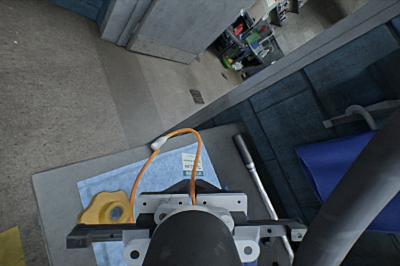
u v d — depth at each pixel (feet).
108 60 4.135
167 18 4.343
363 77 1.354
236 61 12.754
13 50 2.693
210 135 1.252
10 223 1.971
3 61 2.537
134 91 4.387
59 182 0.469
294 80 1.667
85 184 0.509
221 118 2.284
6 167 2.125
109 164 0.594
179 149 0.908
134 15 3.935
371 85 1.331
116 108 3.747
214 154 1.184
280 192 1.912
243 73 15.754
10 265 1.853
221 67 11.888
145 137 4.046
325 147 1.290
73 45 3.560
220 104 2.218
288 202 1.871
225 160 1.274
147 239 0.302
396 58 0.953
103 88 3.698
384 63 1.084
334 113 1.502
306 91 1.616
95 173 0.548
